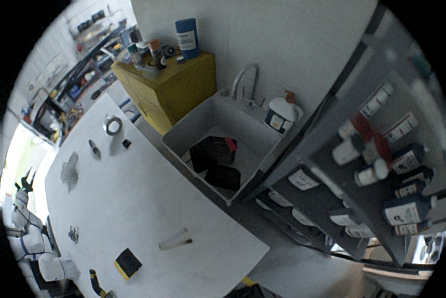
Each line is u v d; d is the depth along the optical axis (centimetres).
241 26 41.6
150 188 60.1
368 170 24.5
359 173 28.1
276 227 137.9
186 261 49.6
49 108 146.5
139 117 189.0
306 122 63.2
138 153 66.4
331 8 13.2
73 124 176.7
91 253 45.2
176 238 53.0
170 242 52.2
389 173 30.7
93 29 123.0
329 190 63.1
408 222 14.7
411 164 20.1
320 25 22.3
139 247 50.3
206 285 45.9
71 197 55.7
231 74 74.8
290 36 34.3
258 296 92.8
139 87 68.4
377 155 26.0
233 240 53.2
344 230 55.0
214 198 148.7
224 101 84.9
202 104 84.9
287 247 129.8
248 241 53.1
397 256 18.1
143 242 51.4
